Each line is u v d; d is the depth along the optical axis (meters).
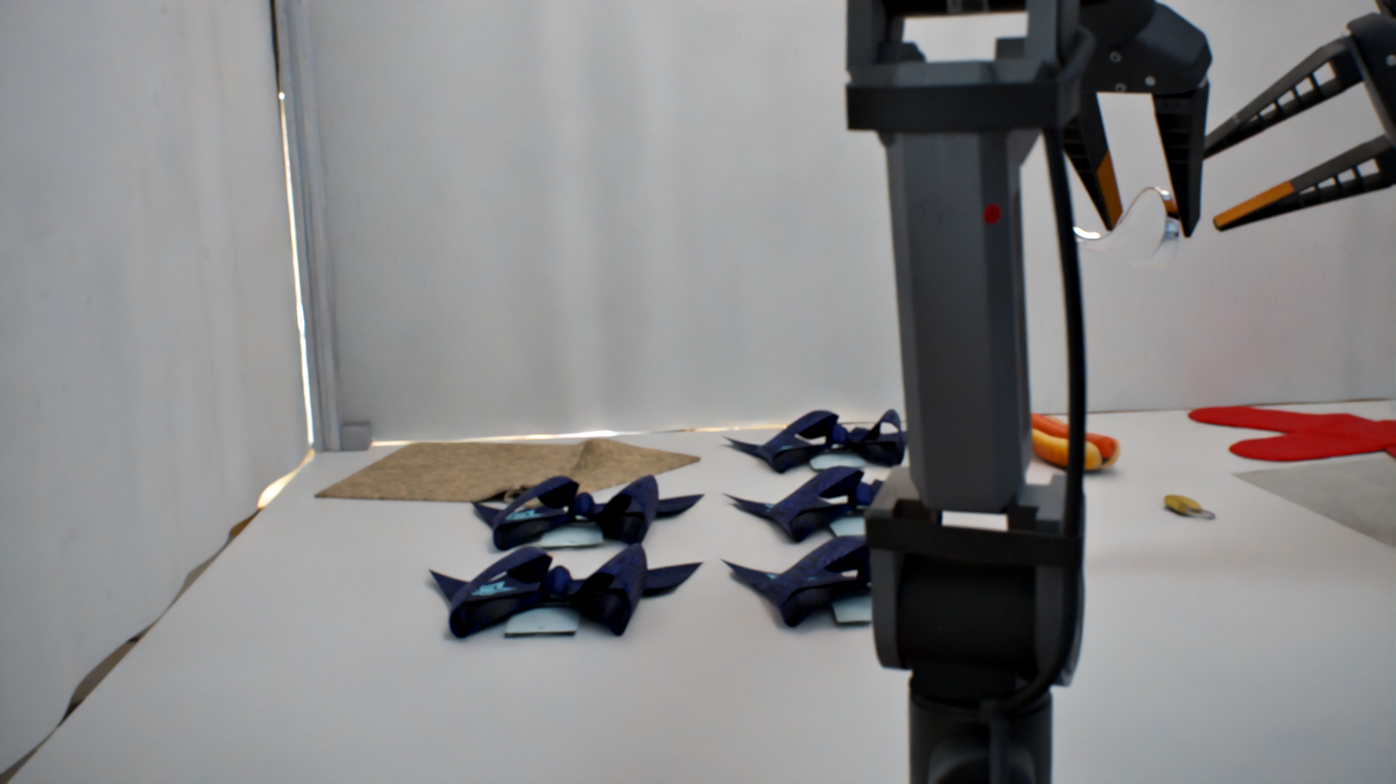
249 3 1.582
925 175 0.620
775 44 1.716
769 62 1.719
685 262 1.759
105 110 1.154
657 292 1.759
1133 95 1.728
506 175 1.738
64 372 1.084
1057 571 0.664
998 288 0.632
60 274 1.082
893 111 0.615
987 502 0.667
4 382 0.961
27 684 0.975
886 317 1.768
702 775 0.905
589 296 1.768
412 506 1.513
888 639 0.700
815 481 1.373
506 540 1.384
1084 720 0.958
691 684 1.042
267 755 0.957
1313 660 1.035
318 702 1.037
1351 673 1.011
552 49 1.709
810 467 1.599
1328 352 1.782
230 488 1.464
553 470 1.535
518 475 1.600
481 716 1.003
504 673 1.075
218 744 0.976
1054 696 0.996
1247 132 1.036
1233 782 0.867
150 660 1.127
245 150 1.565
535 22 1.703
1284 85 1.022
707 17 1.706
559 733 0.972
